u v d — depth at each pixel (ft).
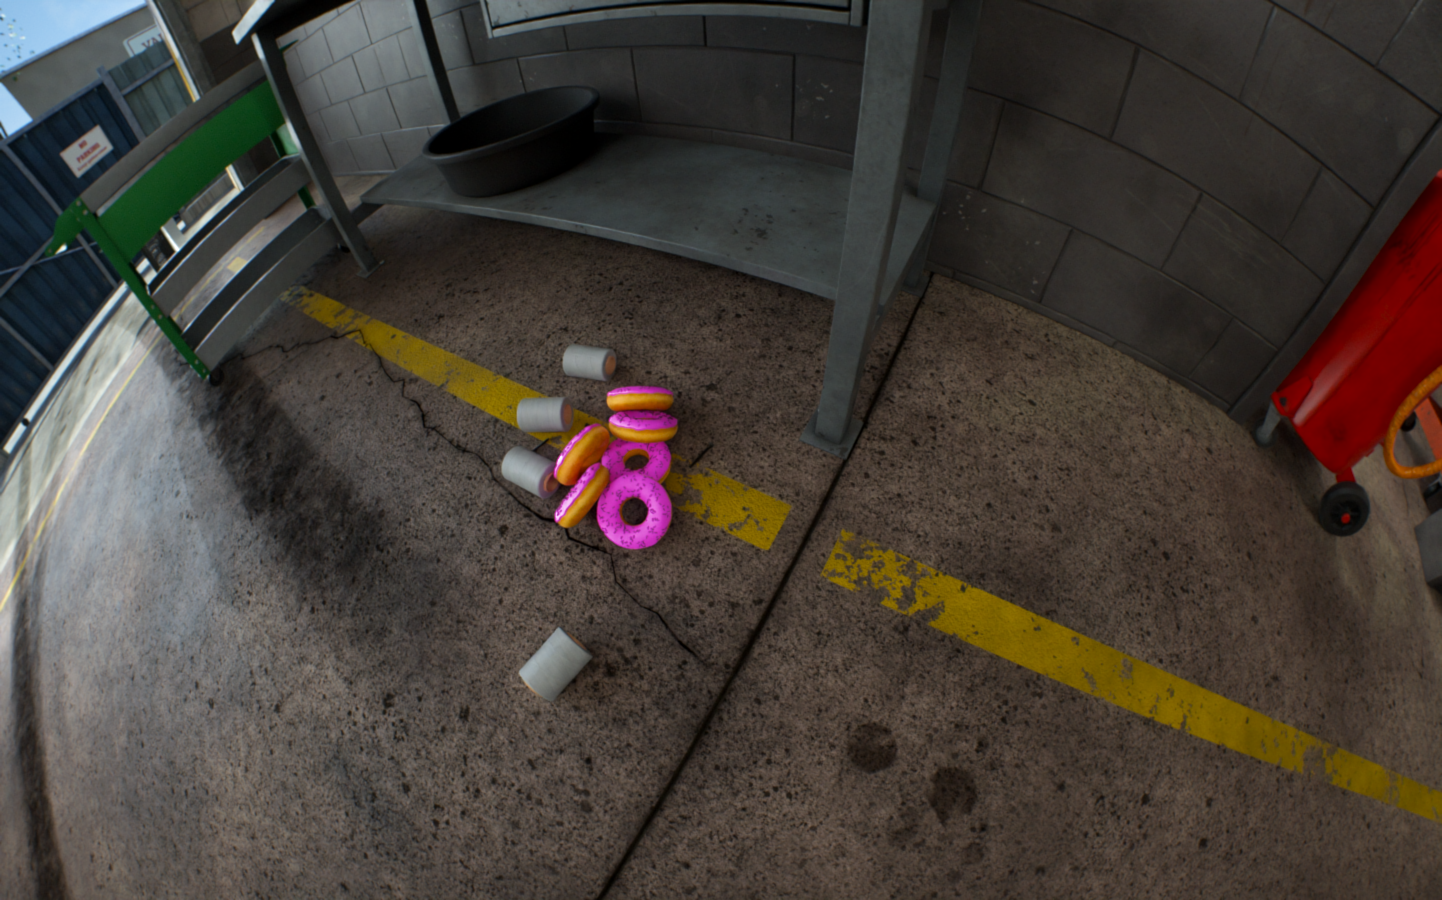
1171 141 1.637
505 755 1.768
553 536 2.304
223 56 3.004
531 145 2.607
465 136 3.081
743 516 2.333
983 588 2.097
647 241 2.440
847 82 2.448
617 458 2.378
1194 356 2.510
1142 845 1.365
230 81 1.726
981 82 2.052
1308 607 1.780
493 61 3.217
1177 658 1.810
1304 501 2.180
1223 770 1.445
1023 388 2.712
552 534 2.310
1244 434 2.509
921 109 2.381
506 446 2.594
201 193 8.398
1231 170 1.487
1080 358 2.854
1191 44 1.110
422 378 2.923
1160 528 2.188
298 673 1.889
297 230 3.938
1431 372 0.881
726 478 2.443
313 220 4.076
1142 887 1.244
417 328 3.214
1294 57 0.717
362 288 3.633
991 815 1.577
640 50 2.766
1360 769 1.066
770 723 1.845
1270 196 1.395
